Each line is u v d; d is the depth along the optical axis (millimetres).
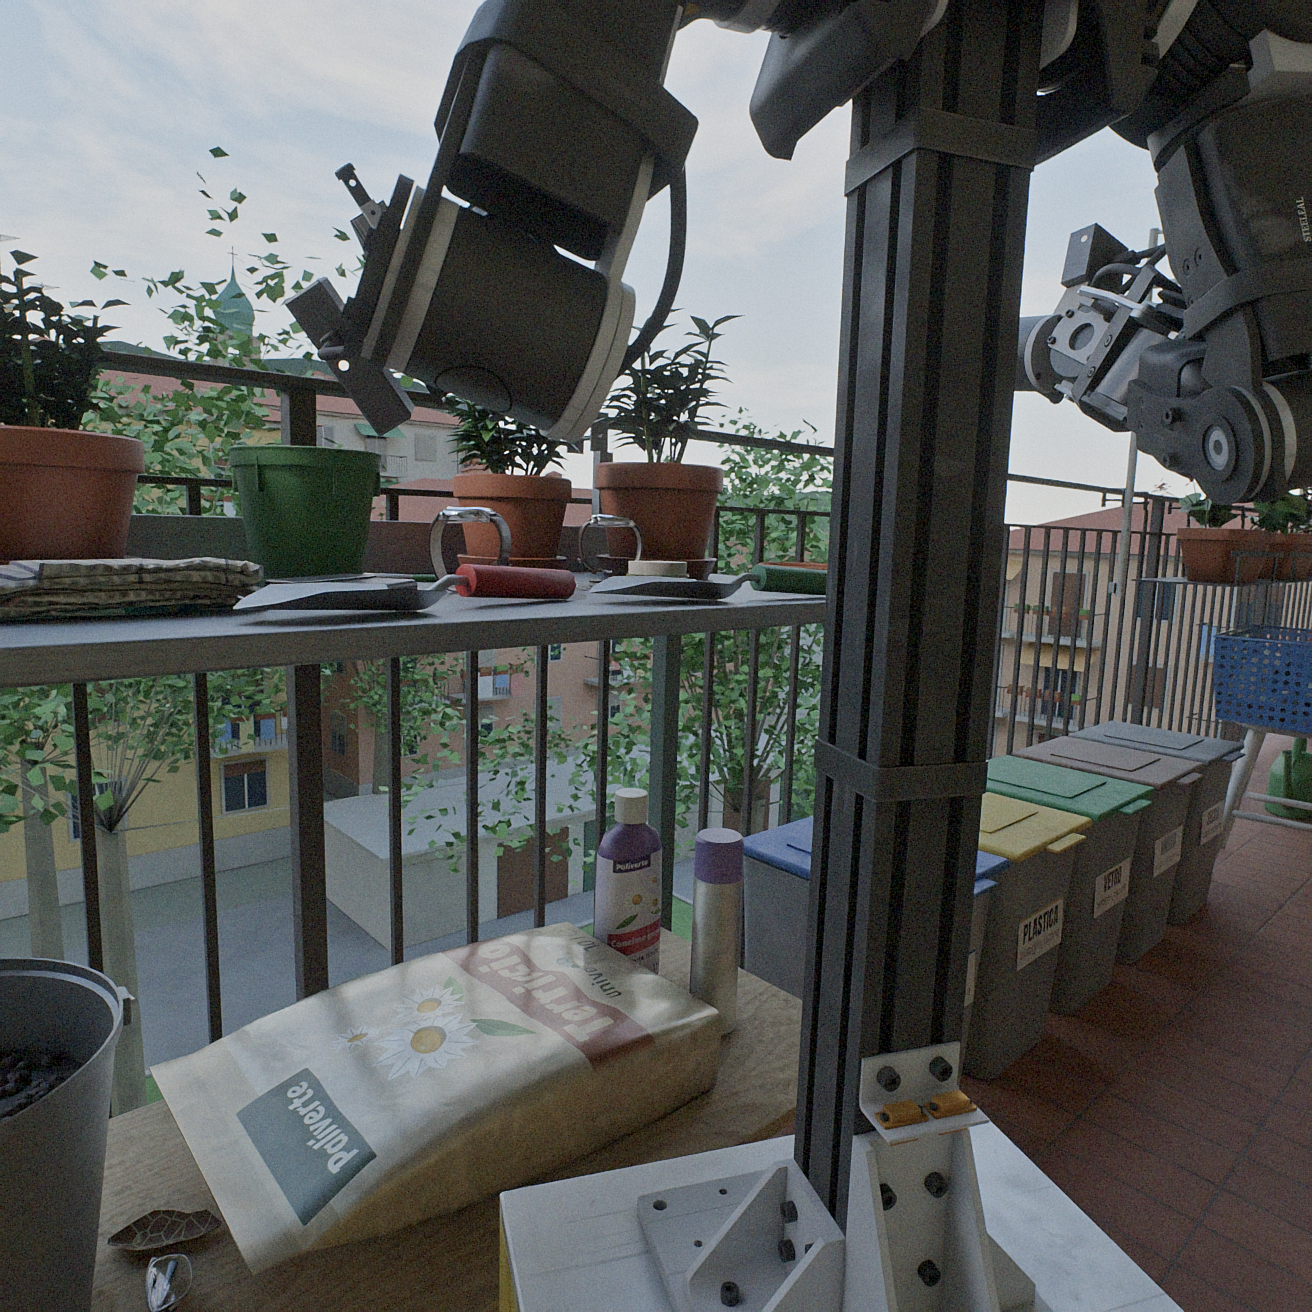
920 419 392
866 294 415
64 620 496
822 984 464
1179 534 2481
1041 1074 1502
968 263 389
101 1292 662
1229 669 2288
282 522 744
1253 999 1773
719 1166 599
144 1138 825
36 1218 545
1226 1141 1347
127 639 432
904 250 384
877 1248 414
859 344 422
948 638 412
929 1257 453
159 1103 874
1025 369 658
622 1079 821
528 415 299
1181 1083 1489
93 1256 625
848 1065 438
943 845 427
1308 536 2910
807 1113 484
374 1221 657
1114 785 1778
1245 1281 1094
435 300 265
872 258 409
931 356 399
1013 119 388
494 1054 800
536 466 964
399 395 529
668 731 1279
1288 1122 1398
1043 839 1444
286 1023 855
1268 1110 1425
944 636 411
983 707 424
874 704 413
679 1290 487
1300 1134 1370
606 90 286
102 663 424
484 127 269
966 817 429
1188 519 2824
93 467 642
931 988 437
